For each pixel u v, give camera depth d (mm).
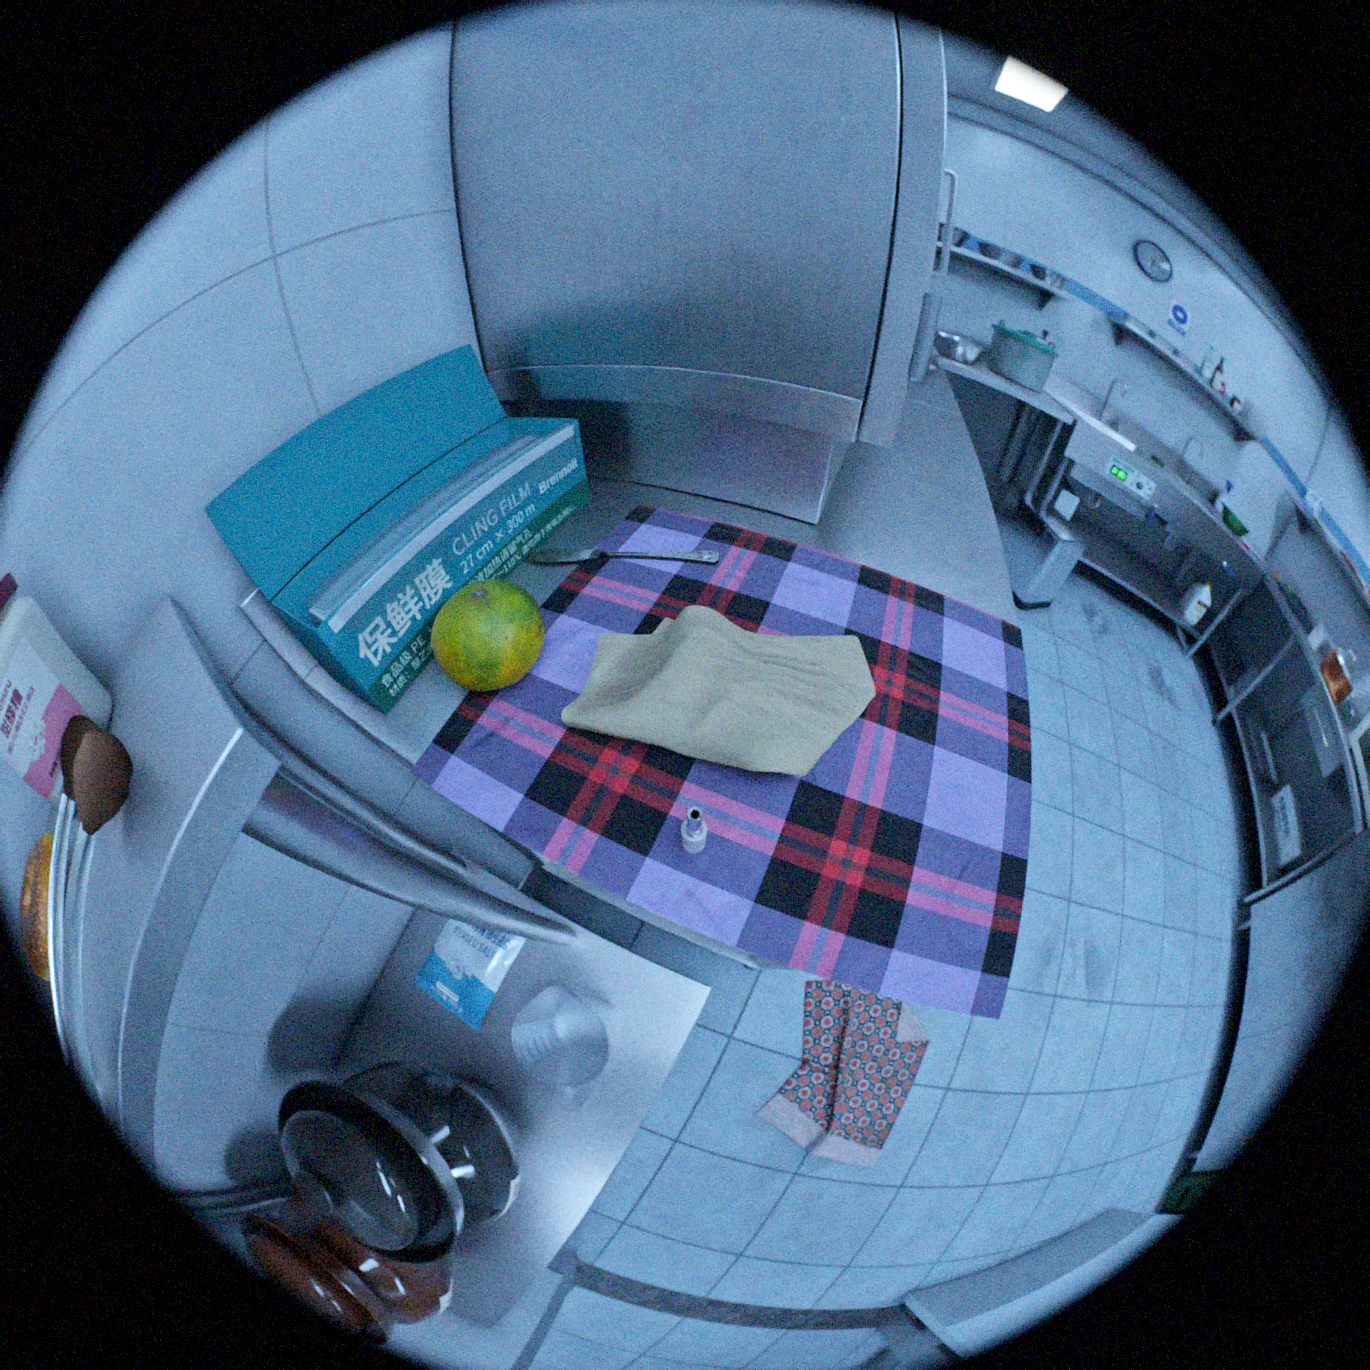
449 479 347
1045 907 895
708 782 254
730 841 233
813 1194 526
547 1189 322
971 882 211
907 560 379
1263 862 575
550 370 350
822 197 150
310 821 137
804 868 223
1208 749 1122
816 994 843
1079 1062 588
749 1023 812
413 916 559
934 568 374
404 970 506
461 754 263
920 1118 618
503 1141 282
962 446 592
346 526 268
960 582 364
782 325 250
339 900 408
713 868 225
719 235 201
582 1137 384
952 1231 349
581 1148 373
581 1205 310
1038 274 883
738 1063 756
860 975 188
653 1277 365
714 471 404
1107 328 927
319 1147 132
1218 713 1241
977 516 444
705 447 386
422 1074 308
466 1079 383
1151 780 1078
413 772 254
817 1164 581
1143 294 589
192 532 163
